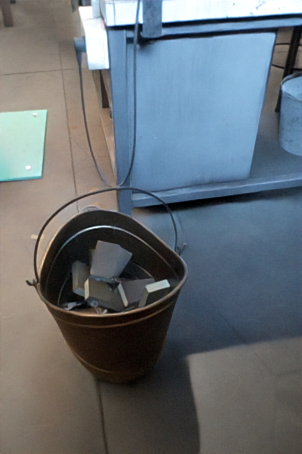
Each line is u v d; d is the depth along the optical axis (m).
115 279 1.103
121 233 1.186
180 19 0.961
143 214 1.518
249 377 1.074
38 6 3.212
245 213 1.521
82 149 1.818
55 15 3.076
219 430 0.981
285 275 1.314
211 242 1.417
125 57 1.024
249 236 1.437
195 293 1.265
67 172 1.700
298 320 1.196
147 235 1.138
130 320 0.802
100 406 1.022
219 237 1.434
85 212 1.136
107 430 0.981
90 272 1.105
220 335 1.162
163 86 1.135
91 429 0.983
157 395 1.041
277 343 1.144
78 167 1.724
